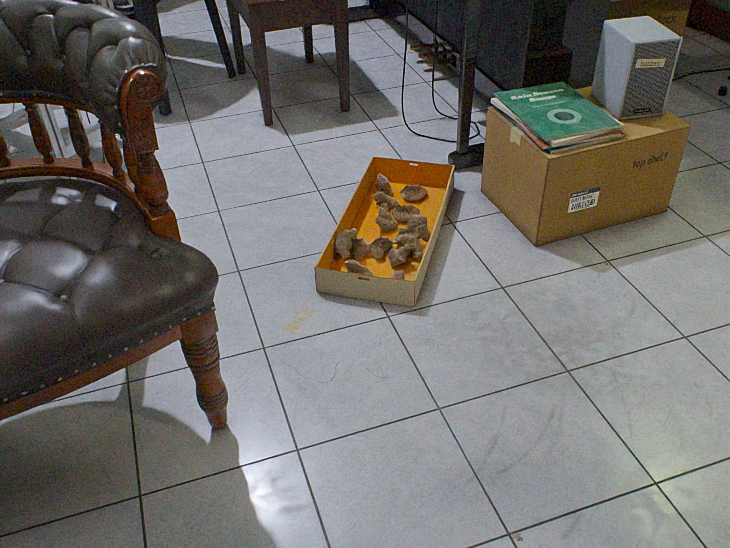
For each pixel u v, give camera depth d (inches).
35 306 41.24
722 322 64.73
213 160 90.87
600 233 76.04
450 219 78.88
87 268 43.69
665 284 69.13
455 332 64.68
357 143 93.25
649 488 51.36
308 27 110.80
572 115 71.66
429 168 83.09
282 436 55.97
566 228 74.46
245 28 128.29
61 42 44.51
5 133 86.20
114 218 48.28
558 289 69.00
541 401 58.02
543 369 60.79
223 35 107.16
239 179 86.92
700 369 60.29
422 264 67.89
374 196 80.36
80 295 42.29
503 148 75.53
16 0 45.32
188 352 50.03
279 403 58.64
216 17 105.09
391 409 57.81
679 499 50.59
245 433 56.31
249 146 93.43
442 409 57.66
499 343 63.41
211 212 81.46
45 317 41.06
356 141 93.69
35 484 53.10
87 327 41.78
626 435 55.11
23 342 40.25
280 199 83.09
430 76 109.40
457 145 85.95
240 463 54.08
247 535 49.32
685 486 51.41
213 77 111.44
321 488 52.14
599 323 65.08
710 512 49.72
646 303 67.06
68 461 54.66
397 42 120.87
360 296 68.42
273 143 93.89
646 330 64.19
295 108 101.95
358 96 104.51
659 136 71.40
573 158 68.89
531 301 67.73
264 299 69.07
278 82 109.25
